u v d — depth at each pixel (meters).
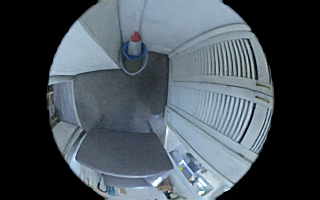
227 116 0.261
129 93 0.795
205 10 0.096
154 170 0.270
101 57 0.261
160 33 0.425
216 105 0.349
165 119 1.000
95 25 0.063
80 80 0.491
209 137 0.346
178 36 0.444
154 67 0.835
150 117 0.958
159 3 0.120
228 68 0.248
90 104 0.616
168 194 0.565
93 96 0.621
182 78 0.648
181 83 0.668
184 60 0.596
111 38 0.234
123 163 0.257
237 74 0.200
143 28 0.351
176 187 0.529
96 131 0.402
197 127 0.467
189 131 0.554
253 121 0.096
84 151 0.163
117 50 0.409
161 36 0.470
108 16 0.089
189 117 0.568
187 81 0.585
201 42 0.368
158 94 0.930
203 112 0.434
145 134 0.615
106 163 0.198
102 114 0.705
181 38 0.468
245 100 0.167
